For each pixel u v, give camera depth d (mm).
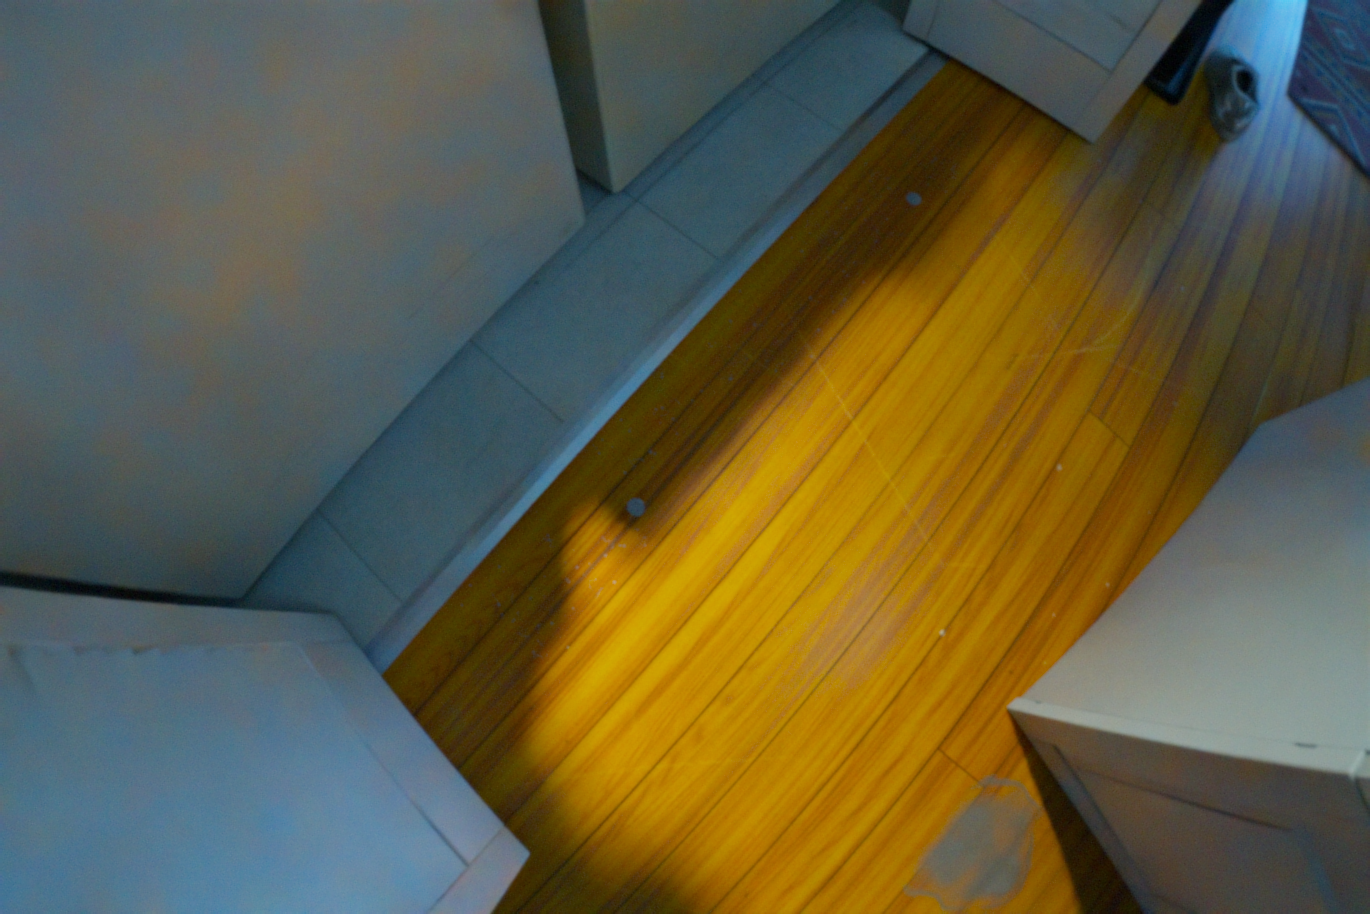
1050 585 782
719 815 726
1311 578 445
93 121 286
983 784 724
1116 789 572
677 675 768
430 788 641
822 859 709
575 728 754
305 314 562
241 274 469
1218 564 619
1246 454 786
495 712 759
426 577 800
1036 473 818
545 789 736
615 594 793
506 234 747
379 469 835
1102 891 677
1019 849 699
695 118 908
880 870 702
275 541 754
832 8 1024
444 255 679
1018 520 803
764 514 813
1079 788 663
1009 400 843
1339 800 265
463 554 804
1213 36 1042
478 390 859
